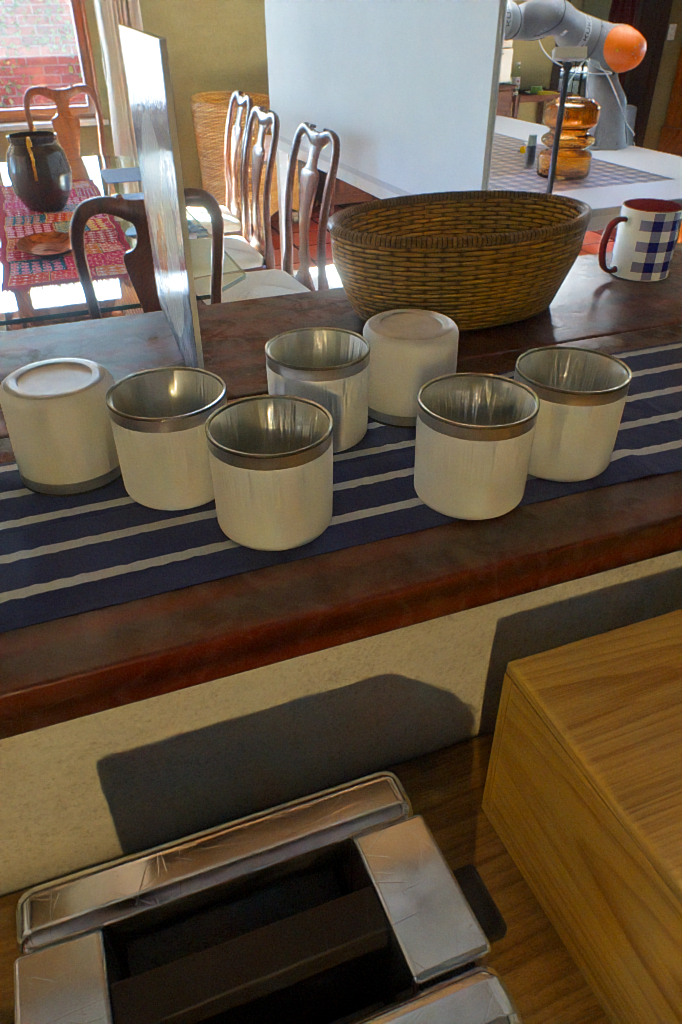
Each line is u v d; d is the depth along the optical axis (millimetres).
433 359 678
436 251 826
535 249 857
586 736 498
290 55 3225
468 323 898
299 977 394
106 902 412
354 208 938
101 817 593
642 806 455
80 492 622
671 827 444
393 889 416
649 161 2975
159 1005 371
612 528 582
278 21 3262
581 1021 521
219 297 2188
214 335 912
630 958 479
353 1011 443
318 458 525
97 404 598
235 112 4944
